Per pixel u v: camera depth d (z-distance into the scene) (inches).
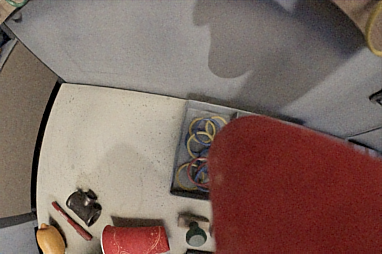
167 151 10.28
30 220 23.83
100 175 9.33
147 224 8.69
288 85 6.88
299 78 6.00
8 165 19.41
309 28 3.20
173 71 8.12
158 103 11.20
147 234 7.06
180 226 8.16
